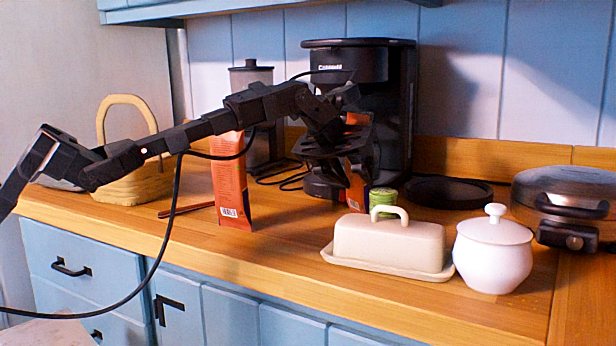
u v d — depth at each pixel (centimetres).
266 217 84.4
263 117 62.8
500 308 51.6
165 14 109.5
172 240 74.4
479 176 105.4
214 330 76.9
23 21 108.6
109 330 96.5
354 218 65.7
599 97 90.9
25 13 108.8
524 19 95.2
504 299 53.5
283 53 130.0
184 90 154.9
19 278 114.4
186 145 56.9
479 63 102.0
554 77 94.6
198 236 75.9
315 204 91.3
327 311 59.4
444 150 108.6
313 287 59.8
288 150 133.8
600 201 62.7
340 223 64.1
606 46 88.4
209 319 77.0
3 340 74.1
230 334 74.8
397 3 109.1
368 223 63.6
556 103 95.4
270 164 119.7
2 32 104.9
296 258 66.5
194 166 128.0
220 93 146.3
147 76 142.1
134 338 91.6
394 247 60.3
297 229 78.0
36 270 109.6
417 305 52.9
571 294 54.1
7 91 107.3
